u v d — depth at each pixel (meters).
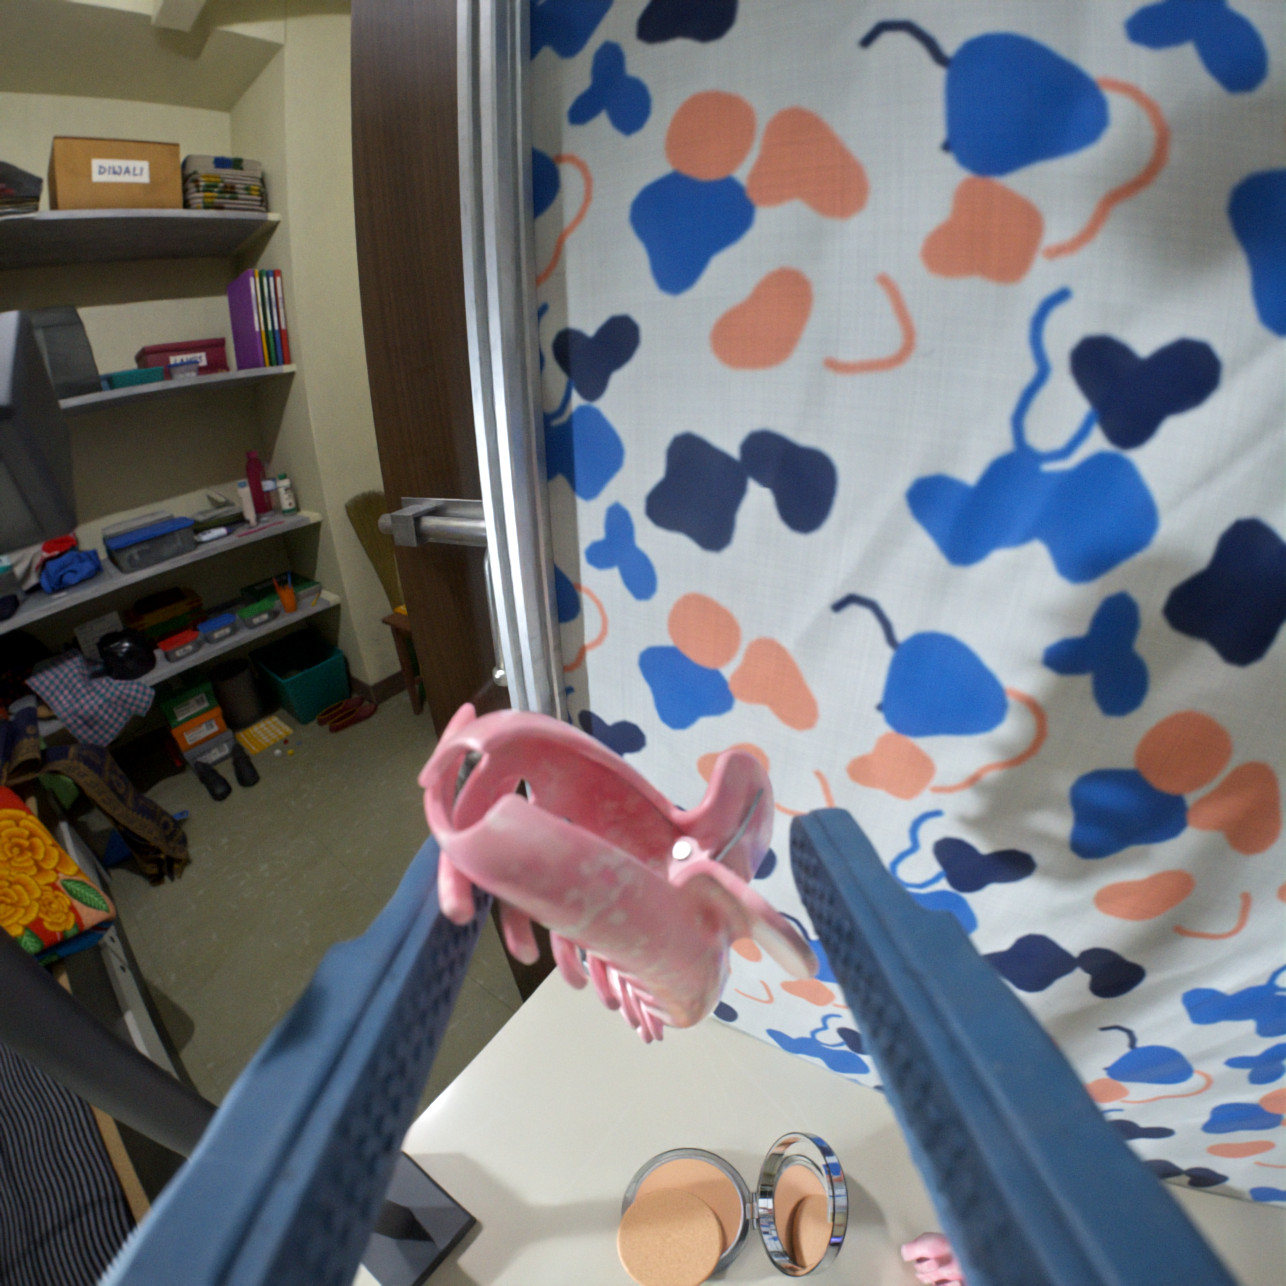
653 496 0.184
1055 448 0.111
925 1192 0.188
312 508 1.854
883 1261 0.159
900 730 0.164
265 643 2.161
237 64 1.074
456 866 0.071
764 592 0.174
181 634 1.536
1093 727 0.127
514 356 0.176
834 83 0.101
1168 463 0.095
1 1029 0.052
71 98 0.876
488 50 0.125
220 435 1.785
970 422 0.121
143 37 0.787
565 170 0.151
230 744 1.777
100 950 0.771
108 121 1.010
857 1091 0.250
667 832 0.115
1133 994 0.140
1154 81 0.062
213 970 1.000
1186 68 0.056
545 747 0.100
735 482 0.165
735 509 0.169
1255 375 0.076
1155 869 0.125
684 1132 0.238
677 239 0.143
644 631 0.210
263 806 1.561
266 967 1.040
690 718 0.214
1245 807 0.103
